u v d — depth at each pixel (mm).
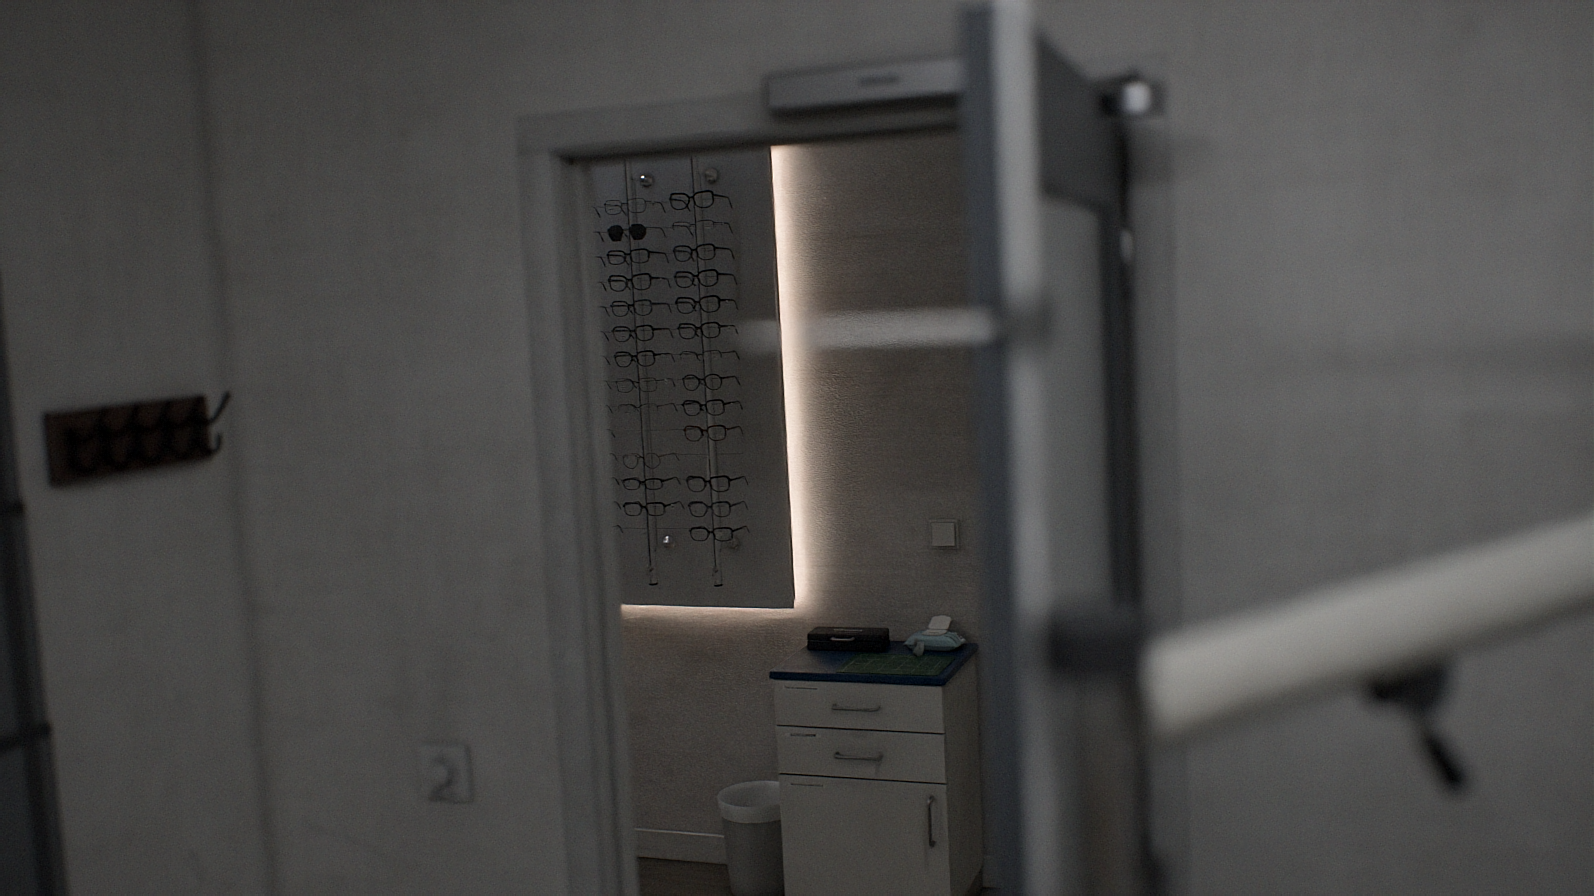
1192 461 1899
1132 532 1993
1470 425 1786
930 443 4492
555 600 2233
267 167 2318
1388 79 1774
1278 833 1915
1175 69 1853
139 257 2217
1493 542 1792
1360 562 1845
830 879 4301
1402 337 1800
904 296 4468
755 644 4759
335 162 2276
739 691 4796
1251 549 1887
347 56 2248
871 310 4507
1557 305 1741
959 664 4274
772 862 4547
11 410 1966
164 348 2261
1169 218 1875
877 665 4275
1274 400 1858
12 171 2007
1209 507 1899
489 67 2170
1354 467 1835
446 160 2211
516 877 2311
